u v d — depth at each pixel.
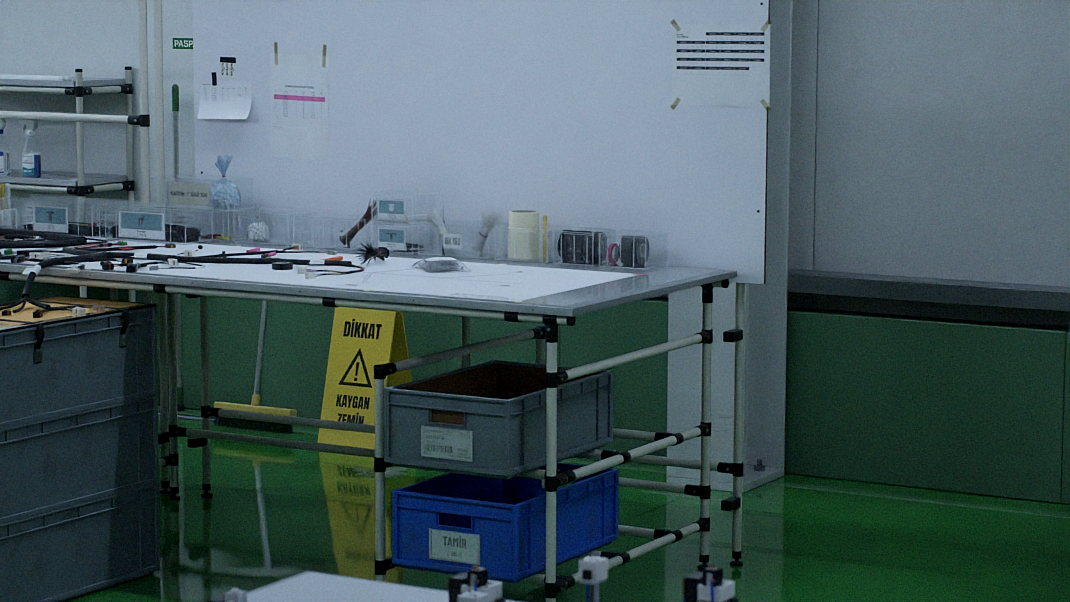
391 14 8.138
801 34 9.104
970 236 8.872
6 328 6.987
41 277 7.620
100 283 7.509
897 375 8.936
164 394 8.753
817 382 9.092
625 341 9.462
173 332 8.623
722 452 8.864
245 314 10.323
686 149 7.668
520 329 9.683
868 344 8.978
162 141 8.644
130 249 8.095
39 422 7.115
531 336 7.768
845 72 9.037
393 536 7.031
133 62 10.392
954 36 8.821
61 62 10.579
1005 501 8.728
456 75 8.042
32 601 7.157
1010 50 8.727
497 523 6.868
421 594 3.769
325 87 8.294
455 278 7.369
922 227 8.957
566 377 6.830
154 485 7.572
